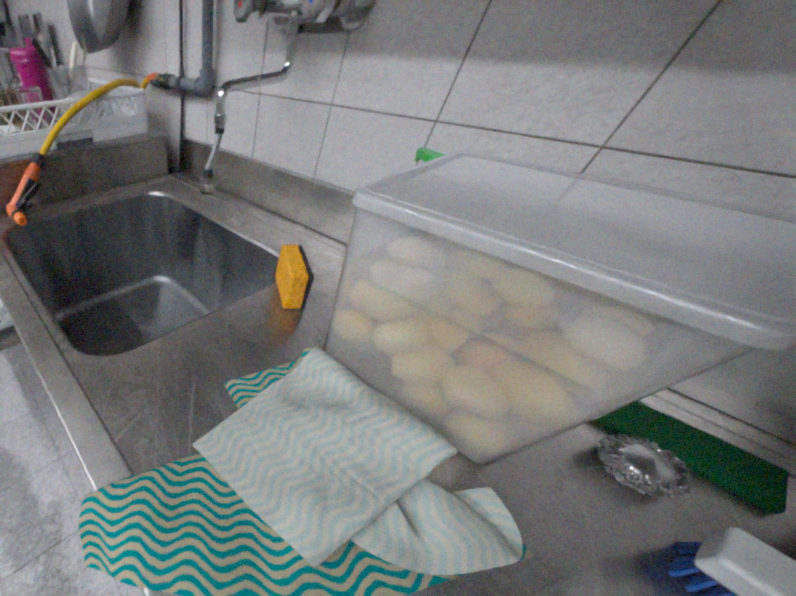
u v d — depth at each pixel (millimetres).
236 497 328
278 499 320
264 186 804
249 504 322
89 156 882
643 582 275
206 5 701
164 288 1121
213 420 396
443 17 448
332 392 409
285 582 279
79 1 1030
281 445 359
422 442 321
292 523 299
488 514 309
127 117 908
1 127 854
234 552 290
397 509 300
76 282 992
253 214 810
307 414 375
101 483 340
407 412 366
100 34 1039
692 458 339
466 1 425
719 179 337
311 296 571
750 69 302
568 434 374
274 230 754
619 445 338
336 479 326
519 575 280
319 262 650
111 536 308
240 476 342
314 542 283
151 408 410
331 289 584
